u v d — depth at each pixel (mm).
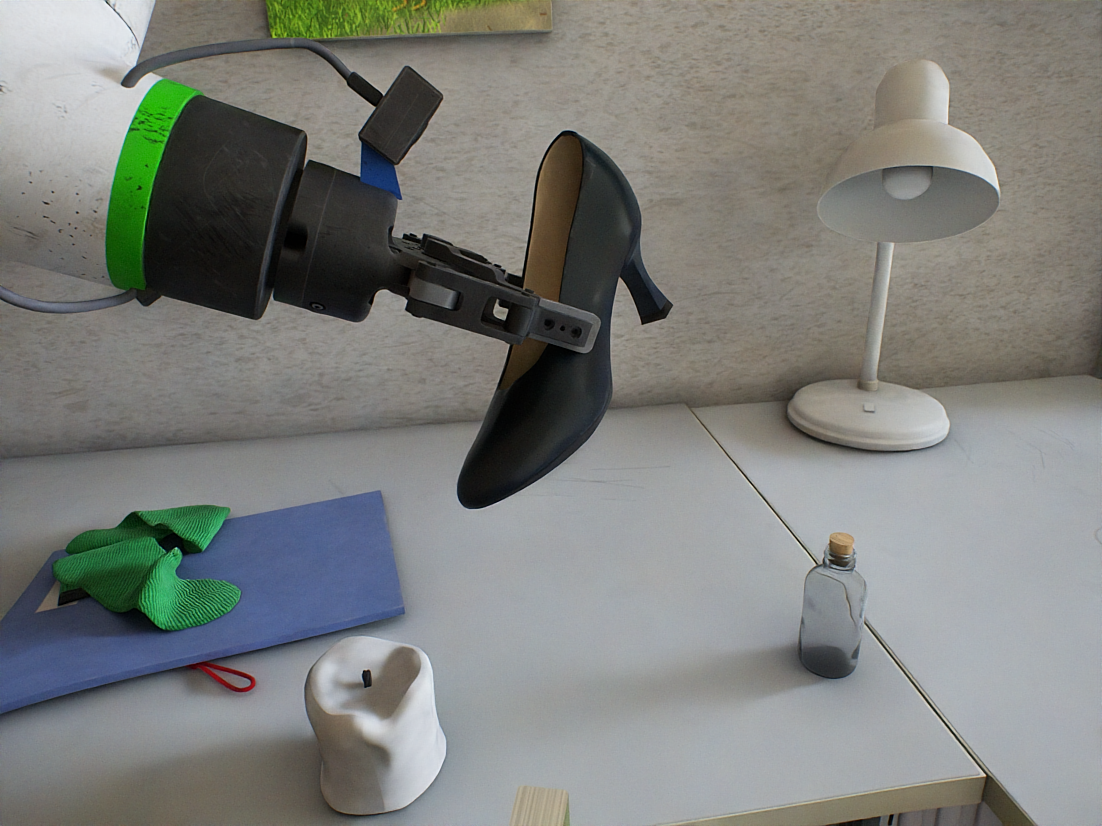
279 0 700
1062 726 410
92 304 296
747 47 791
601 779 391
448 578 579
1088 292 959
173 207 289
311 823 369
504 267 847
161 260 300
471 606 542
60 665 477
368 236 328
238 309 330
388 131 329
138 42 330
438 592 561
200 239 297
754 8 777
